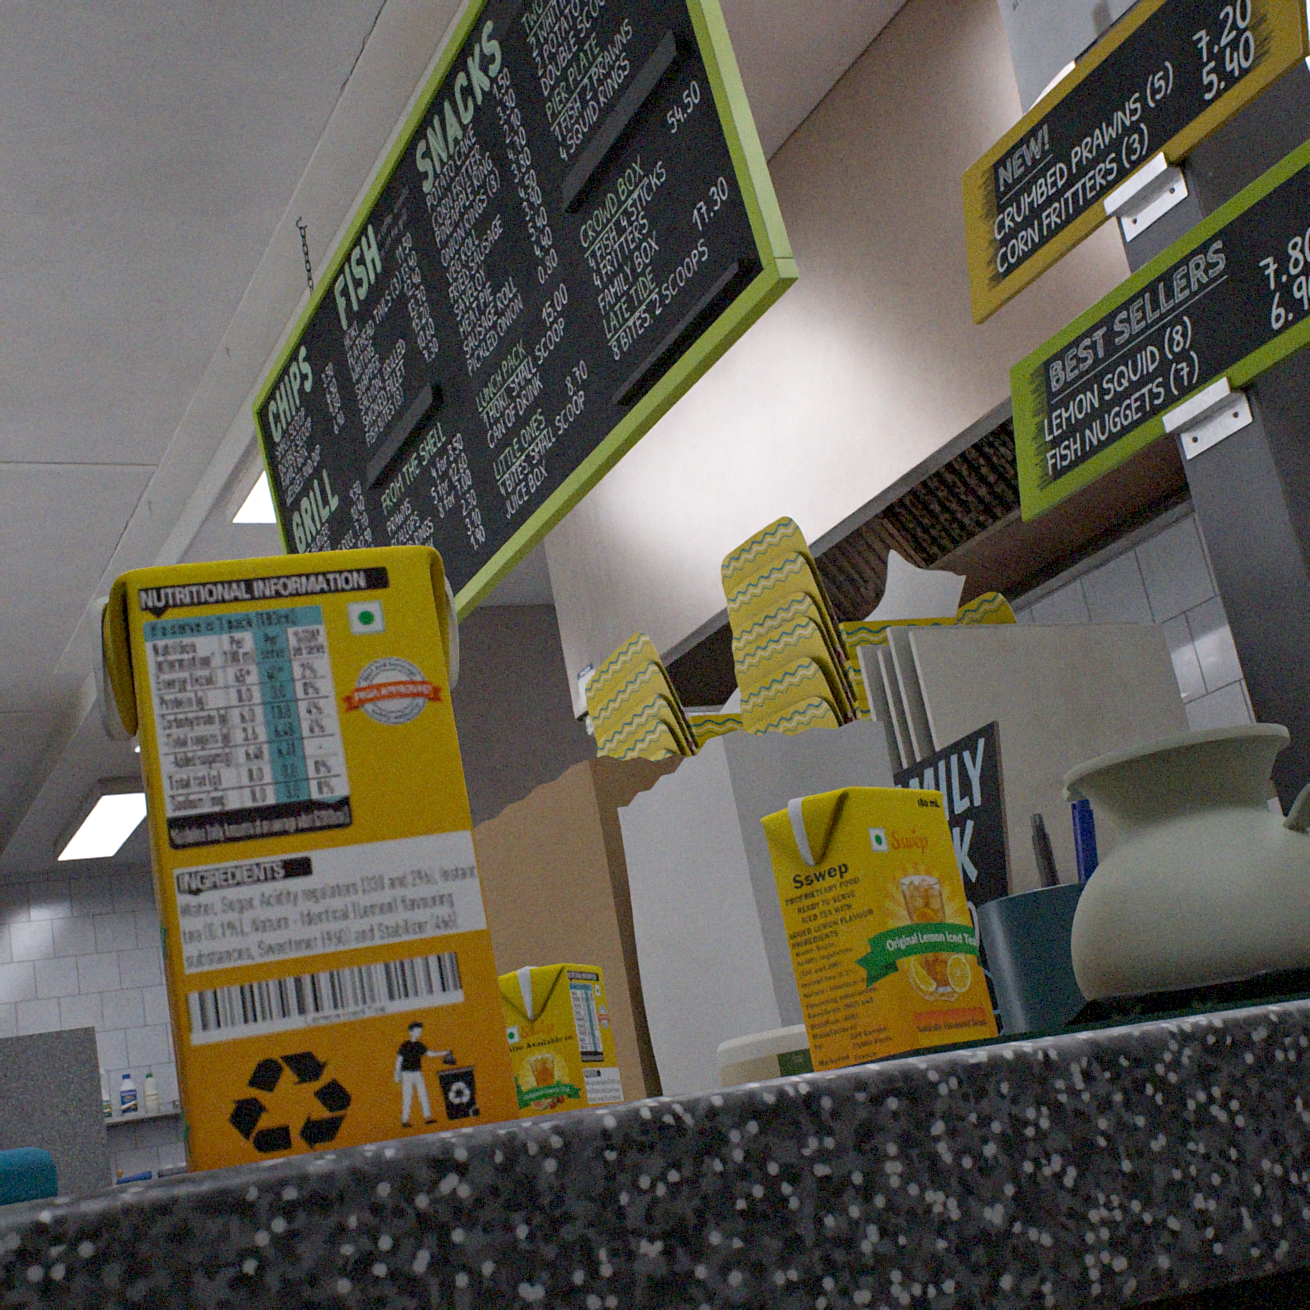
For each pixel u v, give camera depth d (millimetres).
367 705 316
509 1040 928
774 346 4120
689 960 1210
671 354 2731
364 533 3945
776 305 4106
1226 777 617
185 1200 223
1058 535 4608
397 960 304
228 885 302
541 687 6751
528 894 1461
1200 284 1612
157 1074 9602
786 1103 260
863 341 3813
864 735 1185
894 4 3653
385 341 3721
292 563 320
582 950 1385
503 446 3289
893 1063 273
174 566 316
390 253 3647
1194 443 1640
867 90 3769
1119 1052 287
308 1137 293
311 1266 227
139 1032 9631
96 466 5342
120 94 3720
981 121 3450
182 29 3561
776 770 1166
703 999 1194
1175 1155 285
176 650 311
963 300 3515
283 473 4370
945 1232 264
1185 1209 282
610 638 4908
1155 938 592
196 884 301
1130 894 604
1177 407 1635
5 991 9429
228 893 301
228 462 5206
